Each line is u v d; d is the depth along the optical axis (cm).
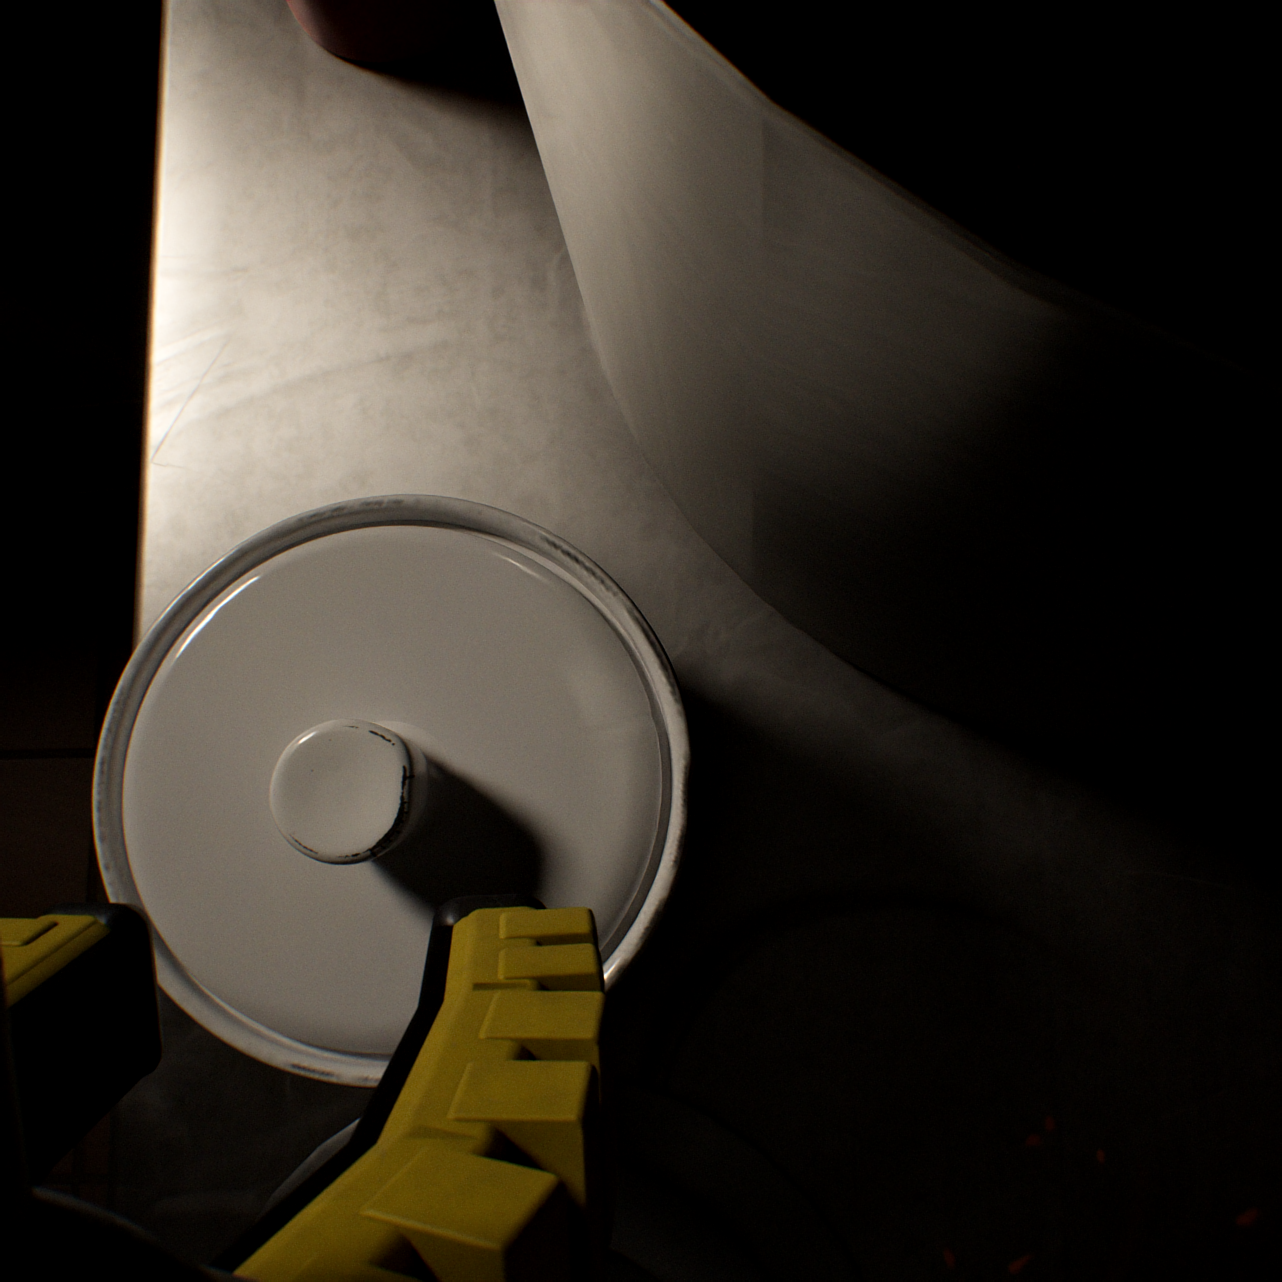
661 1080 27.9
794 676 29.0
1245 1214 26.1
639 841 22.1
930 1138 27.1
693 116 11.3
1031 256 27.0
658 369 20.1
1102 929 27.4
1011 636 19.2
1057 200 27.1
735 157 11.2
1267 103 27.0
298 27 33.1
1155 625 15.8
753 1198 27.1
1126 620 16.1
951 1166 27.0
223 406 31.6
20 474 119.5
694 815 28.7
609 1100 12.1
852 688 28.8
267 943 22.4
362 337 31.5
